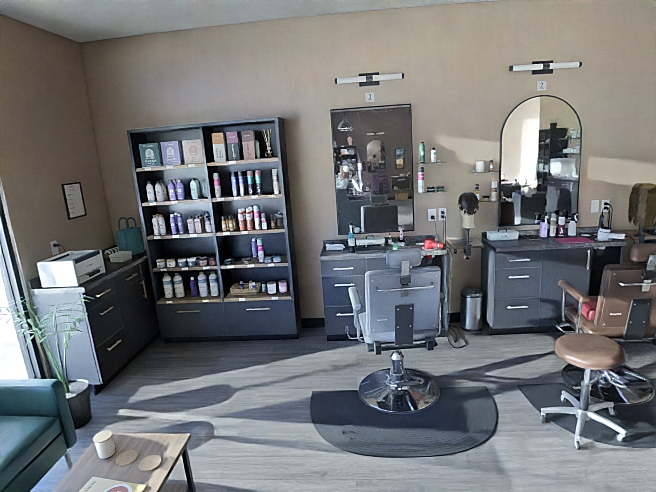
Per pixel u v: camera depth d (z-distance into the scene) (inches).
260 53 142.25
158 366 141.43
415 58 139.21
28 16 115.18
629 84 136.07
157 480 68.26
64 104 136.73
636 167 142.23
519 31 134.85
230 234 146.44
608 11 131.30
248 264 148.95
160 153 145.92
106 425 110.31
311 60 141.68
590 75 136.38
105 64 146.59
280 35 140.43
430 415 105.70
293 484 86.69
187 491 80.91
